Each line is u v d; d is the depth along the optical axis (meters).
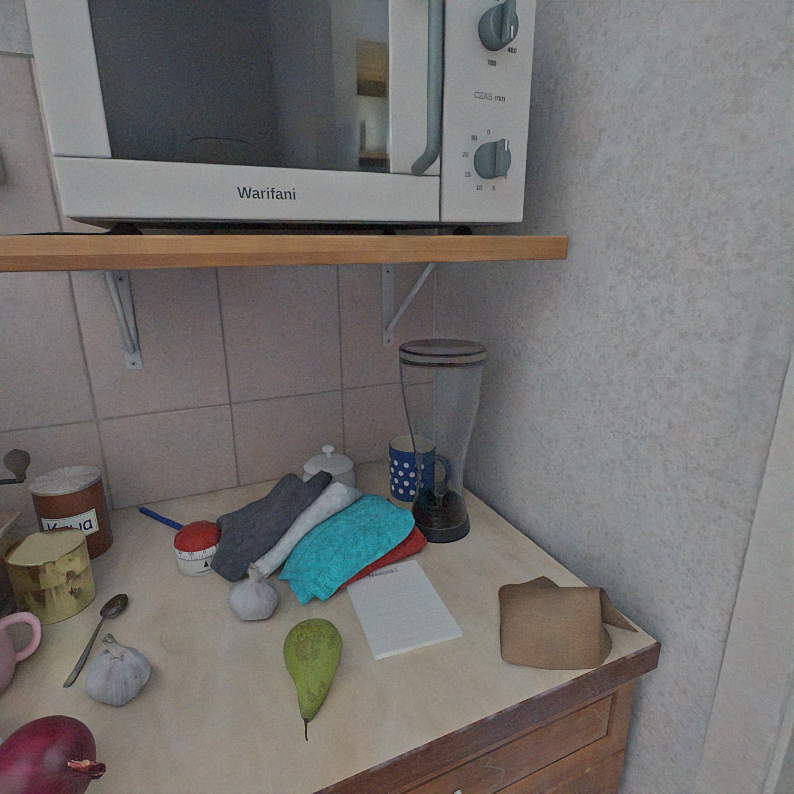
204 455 0.902
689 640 0.579
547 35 0.662
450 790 0.523
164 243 0.441
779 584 0.470
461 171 0.548
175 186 0.443
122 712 0.494
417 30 0.491
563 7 0.633
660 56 0.525
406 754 0.454
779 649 0.477
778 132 0.436
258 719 0.487
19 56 0.667
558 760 0.595
